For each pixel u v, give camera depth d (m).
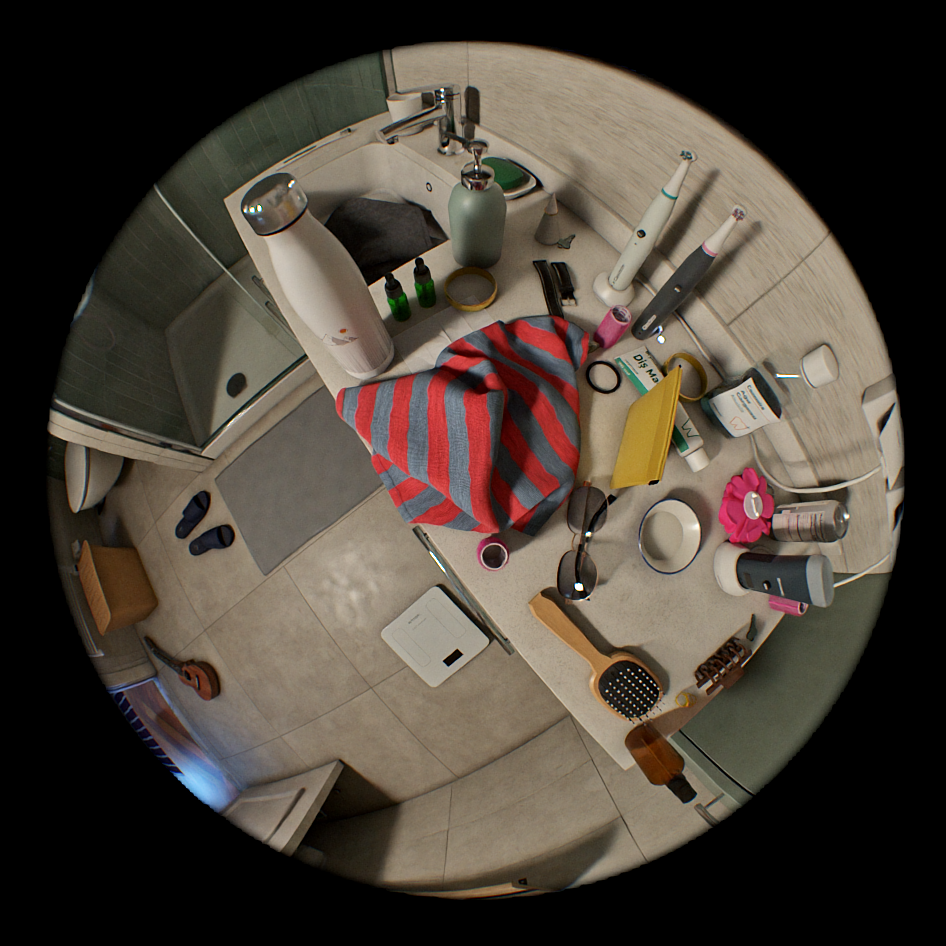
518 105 0.326
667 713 0.336
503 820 0.720
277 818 0.627
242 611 1.164
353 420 0.361
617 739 0.332
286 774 1.044
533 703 1.123
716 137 0.160
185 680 1.041
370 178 0.603
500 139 0.410
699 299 0.363
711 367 0.401
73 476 0.777
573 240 0.429
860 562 0.275
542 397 0.352
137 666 0.963
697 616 0.355
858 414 0.221
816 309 0.216
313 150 0.475
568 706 0.341
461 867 0.527
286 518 1.216
